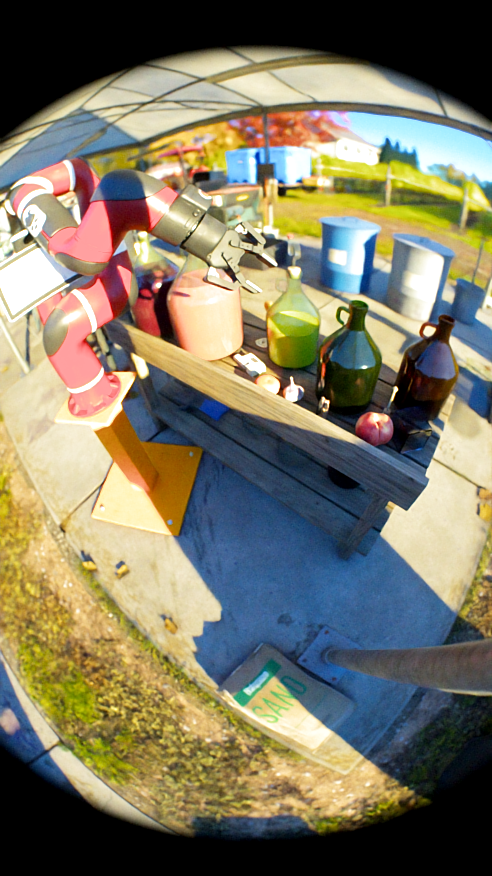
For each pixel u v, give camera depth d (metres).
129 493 1.351
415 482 0.563
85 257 0.361
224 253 0.436
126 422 1.083
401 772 0.518
